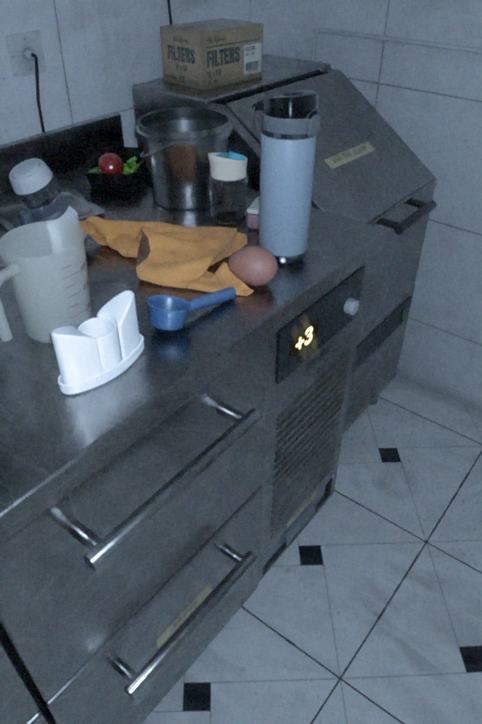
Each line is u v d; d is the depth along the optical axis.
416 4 1.448
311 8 1.625
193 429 0.782
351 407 1.669
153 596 0.888
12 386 0.683
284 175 0.824
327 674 1.256
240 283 0.852
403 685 1.236
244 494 1.007
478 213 1.618
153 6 1.312
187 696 1.218
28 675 0.703
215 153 1.011
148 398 0.668
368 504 1.629
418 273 1.834
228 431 0.763
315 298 0.901
